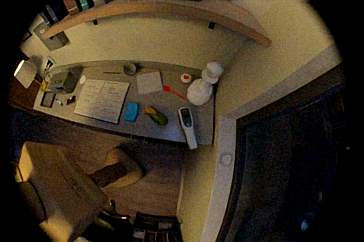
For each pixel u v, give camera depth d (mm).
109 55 583
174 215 1230
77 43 410
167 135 617
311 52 96
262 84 310
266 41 191
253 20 203
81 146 1277
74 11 121
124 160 1117
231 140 580
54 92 521
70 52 463
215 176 522
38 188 99
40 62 411
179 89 694
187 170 1195
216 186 509
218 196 495
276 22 177
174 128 632
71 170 294
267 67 277
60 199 139
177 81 707
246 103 409
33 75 324
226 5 202
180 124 621
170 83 697
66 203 149
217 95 716
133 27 398
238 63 471
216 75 418
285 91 257
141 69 698
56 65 544
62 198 149
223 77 643
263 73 301
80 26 300
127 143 1411
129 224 1082
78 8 119
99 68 663
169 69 707
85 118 568
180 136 625
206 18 187
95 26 338
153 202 1253
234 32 370
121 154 1128
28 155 115
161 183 1341
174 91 686
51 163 206
